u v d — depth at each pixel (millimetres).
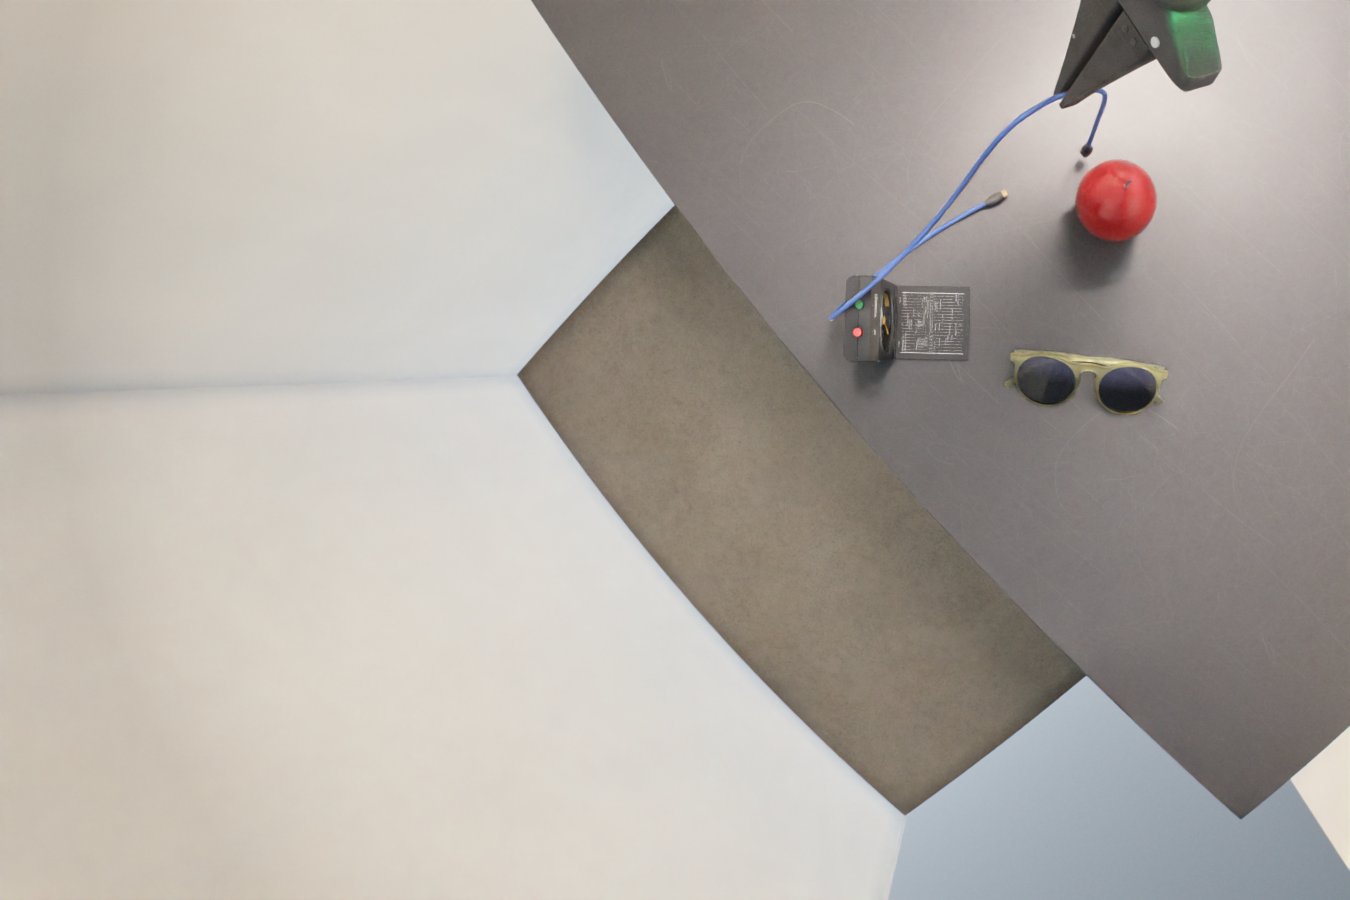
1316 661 594
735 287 1537
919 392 614
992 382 615
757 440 1508
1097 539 604
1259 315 622
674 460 1501
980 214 628
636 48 640
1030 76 639
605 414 1508
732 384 1518
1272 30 646
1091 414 613
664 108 635
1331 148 636
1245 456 611
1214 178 632
